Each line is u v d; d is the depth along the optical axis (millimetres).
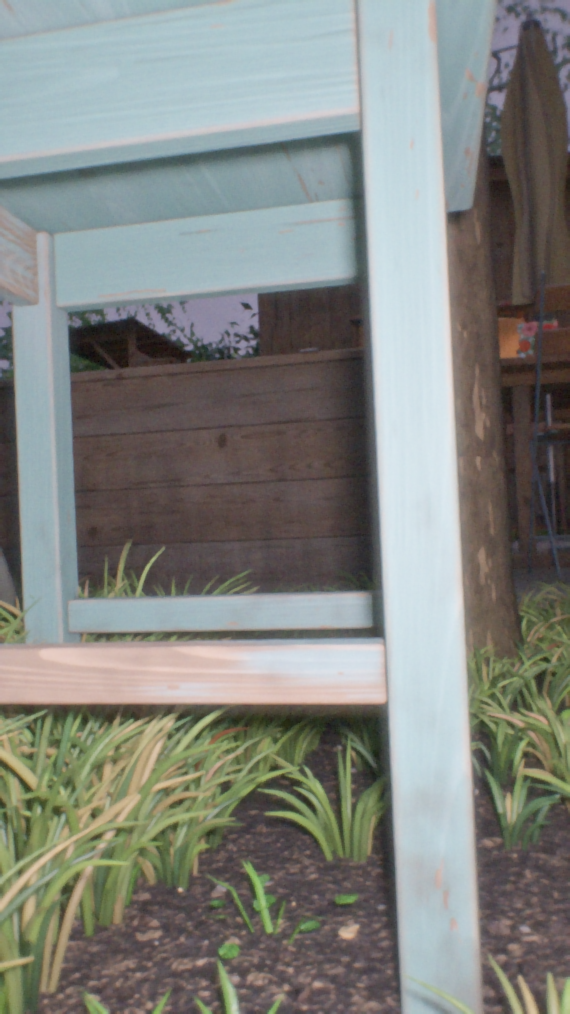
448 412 321
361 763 662
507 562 980
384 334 326
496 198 5264
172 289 592
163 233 594
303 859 495
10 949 317
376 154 327
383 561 327
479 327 962
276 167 516
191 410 1830
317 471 1769
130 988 361
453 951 319
